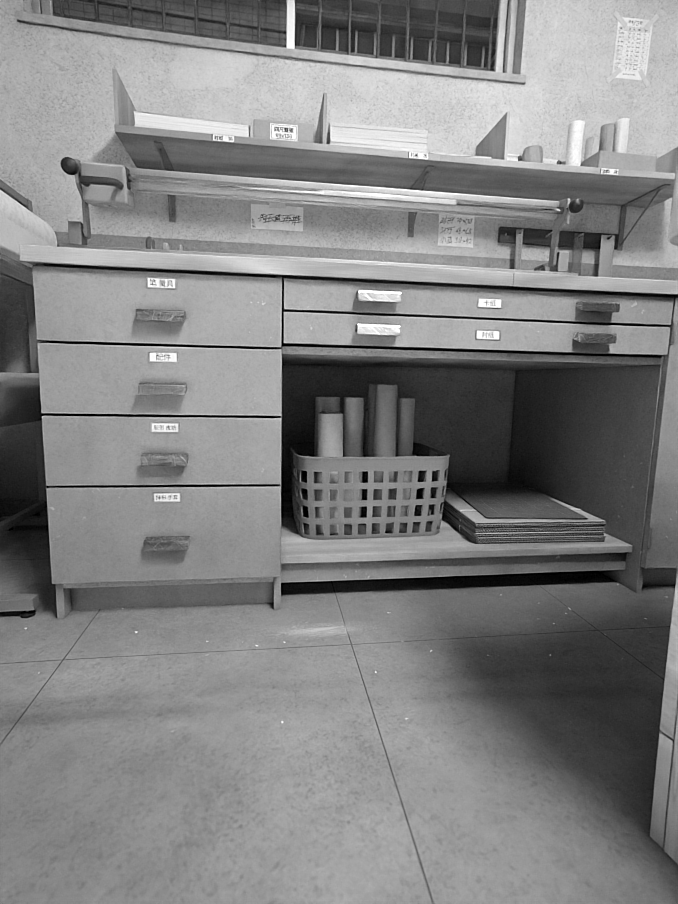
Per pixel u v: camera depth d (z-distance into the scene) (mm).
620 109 2015
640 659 1051
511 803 683
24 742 779
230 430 1150
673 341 1271
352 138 1658
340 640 1104
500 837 632
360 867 589
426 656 1045
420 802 681
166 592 1242
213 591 1259
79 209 1790
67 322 1070
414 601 1309
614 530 1476
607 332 1248
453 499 1639
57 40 1712
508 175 1787
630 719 861
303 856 601
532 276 1185
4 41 1693
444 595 1350
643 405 1364
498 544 1389
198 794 686
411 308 1170
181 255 1070
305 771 730
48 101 1732
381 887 567
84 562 1145
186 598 1252
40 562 1523
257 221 1878
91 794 685
